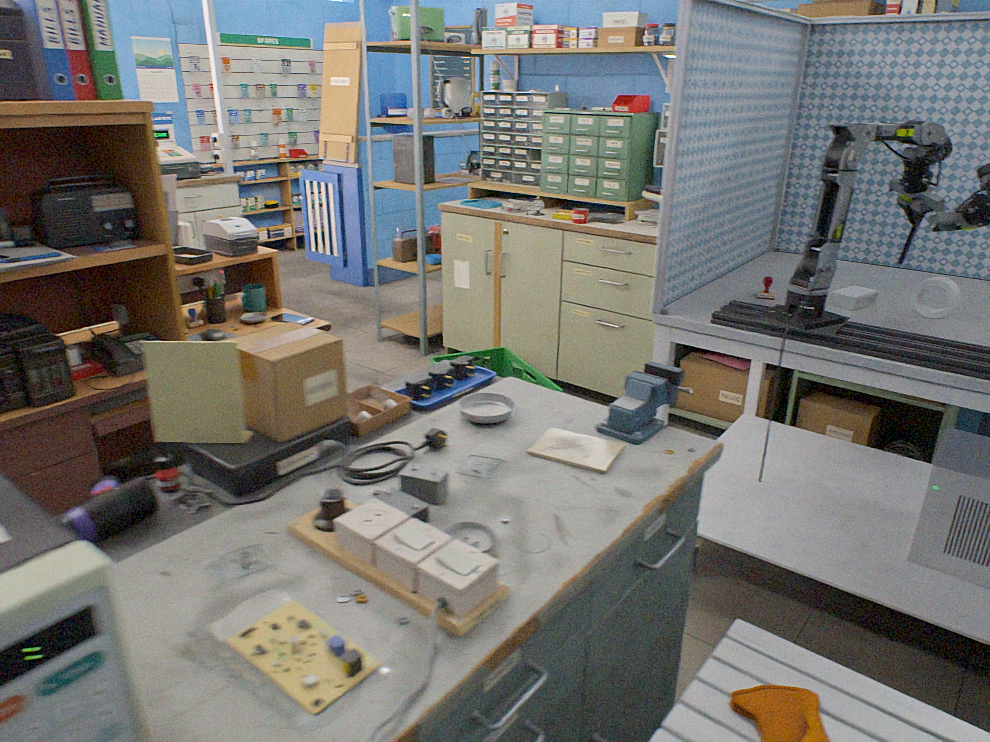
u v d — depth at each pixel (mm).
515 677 948
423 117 4051
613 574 1128
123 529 1084
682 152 1897
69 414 1907
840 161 1673
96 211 1985
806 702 942
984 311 2040
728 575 2350
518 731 995
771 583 2316
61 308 2244
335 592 951
